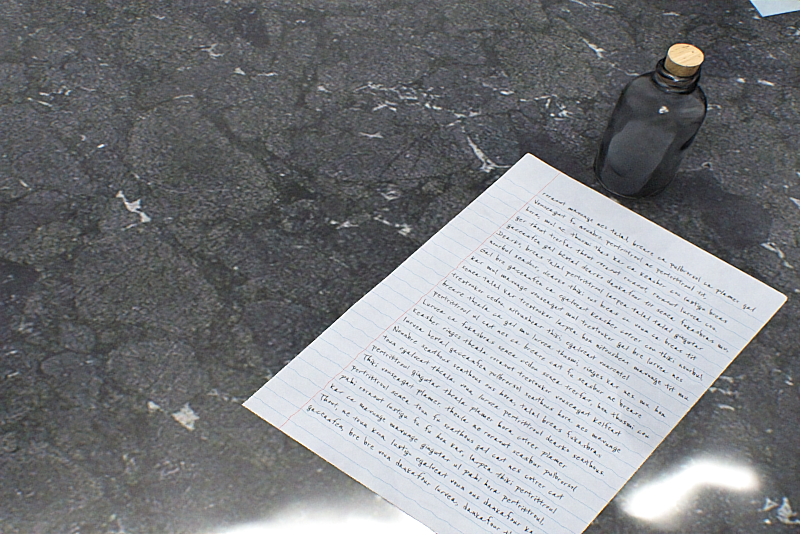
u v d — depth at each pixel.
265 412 0.549
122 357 0.560
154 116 0.642
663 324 0.591
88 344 0.562
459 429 0.551
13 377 0.550
